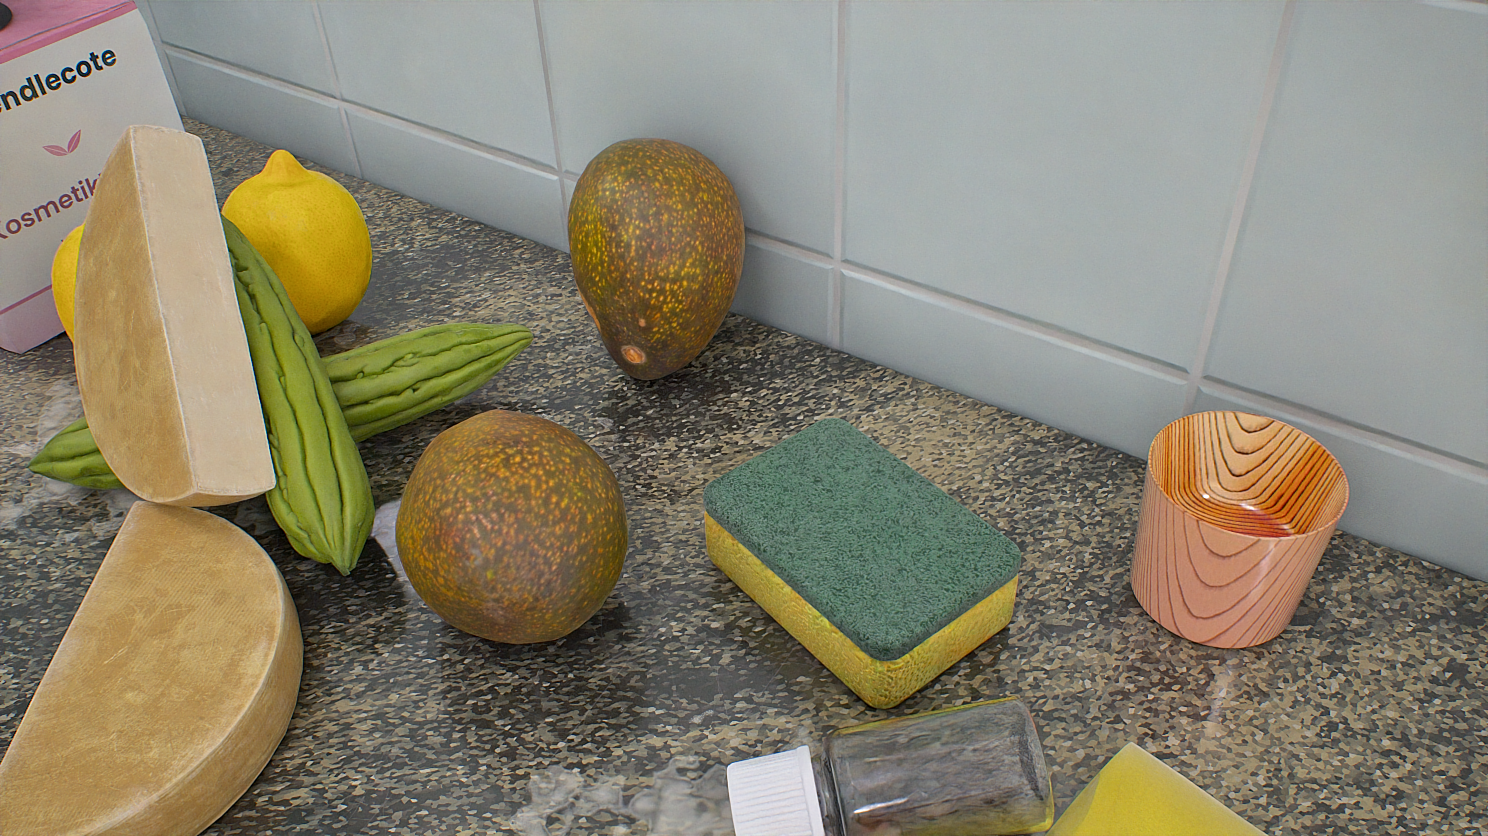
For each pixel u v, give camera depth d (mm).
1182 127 400
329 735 392
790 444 441
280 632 390
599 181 485
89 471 466
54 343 560
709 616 424
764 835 333
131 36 545
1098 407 482
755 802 334
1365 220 384
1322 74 367
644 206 476
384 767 382
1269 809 361
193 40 692
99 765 353
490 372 505
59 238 548
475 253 607
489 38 557
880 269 505
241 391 424
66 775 350
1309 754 375
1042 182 440
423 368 486
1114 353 464
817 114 479
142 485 421
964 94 438
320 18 618
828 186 496
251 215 508
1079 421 491
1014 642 412
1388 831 355
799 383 521
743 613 425
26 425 516
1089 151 423
